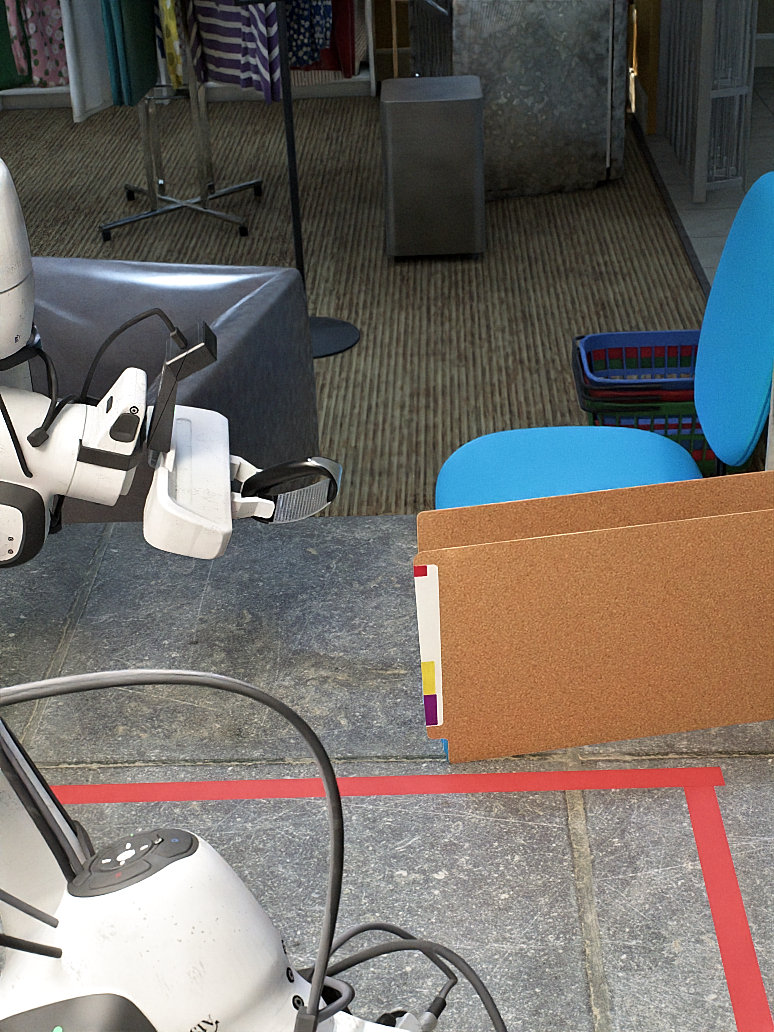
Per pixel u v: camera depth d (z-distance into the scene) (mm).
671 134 6038
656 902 1245
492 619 1349
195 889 792
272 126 6732
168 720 1494
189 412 1548
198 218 5608
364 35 5257
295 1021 797
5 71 5019
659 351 3795
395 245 5030
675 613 1378
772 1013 1137
